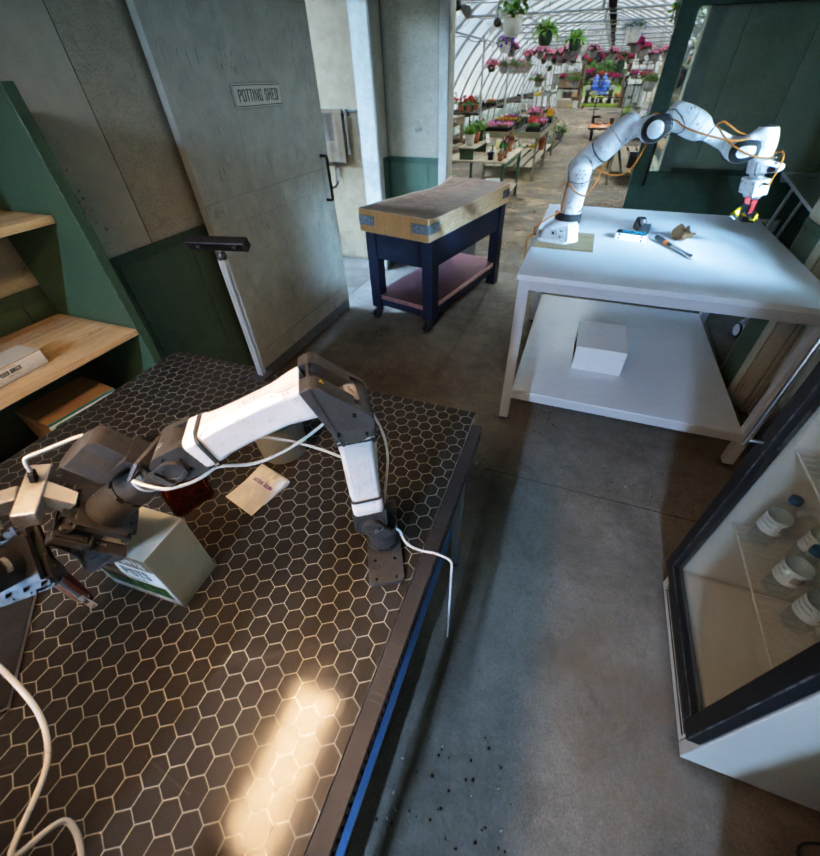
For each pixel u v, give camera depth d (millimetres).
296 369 553
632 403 2152
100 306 1439
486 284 3995
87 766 574
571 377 2345
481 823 1114
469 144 5608
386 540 795
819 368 907
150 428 1132
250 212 2297
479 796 1156
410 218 2697
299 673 660
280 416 544
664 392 2222
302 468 1008
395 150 3781
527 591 1613
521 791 1163
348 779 562
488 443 2266
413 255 2927
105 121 1587
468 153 5599
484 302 3678
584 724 1280
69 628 720
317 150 2738
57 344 1370
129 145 1687
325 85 3640
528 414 2455
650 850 1071
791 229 3111
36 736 601
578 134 13886
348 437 573
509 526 1847
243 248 1027
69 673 665
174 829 524
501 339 3157
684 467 2108
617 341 2348
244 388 1273
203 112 1900
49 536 526
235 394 1249
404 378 2766
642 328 2783
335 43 3416
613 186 7397
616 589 1614
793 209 3034
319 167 2797
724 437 2008
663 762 1207
